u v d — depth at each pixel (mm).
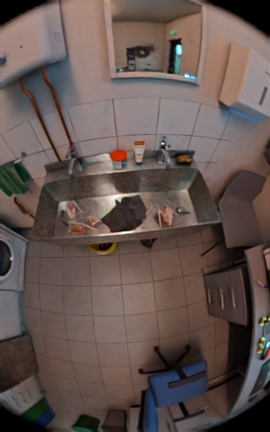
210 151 724
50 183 723
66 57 241
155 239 1413
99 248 1388
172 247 1372
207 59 242
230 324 928
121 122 559
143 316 1085
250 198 985
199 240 1387
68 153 558
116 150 686
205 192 679
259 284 498
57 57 185
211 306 979
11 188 734
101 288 1219
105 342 966
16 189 762
